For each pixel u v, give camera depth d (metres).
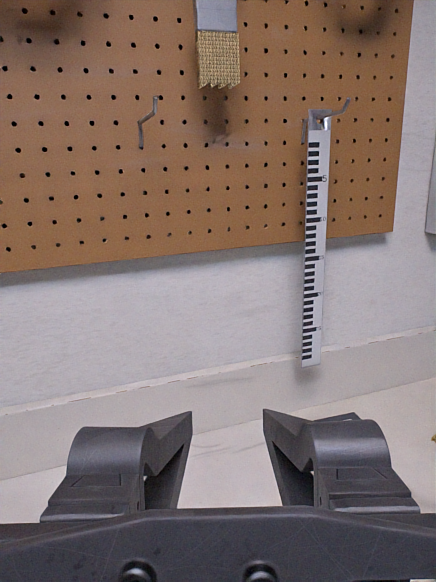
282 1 0.493
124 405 0.569
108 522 0.077
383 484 0.106
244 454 0.576
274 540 0.076
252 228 0.558
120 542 0.076
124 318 0.557
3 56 0.422
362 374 0.691
